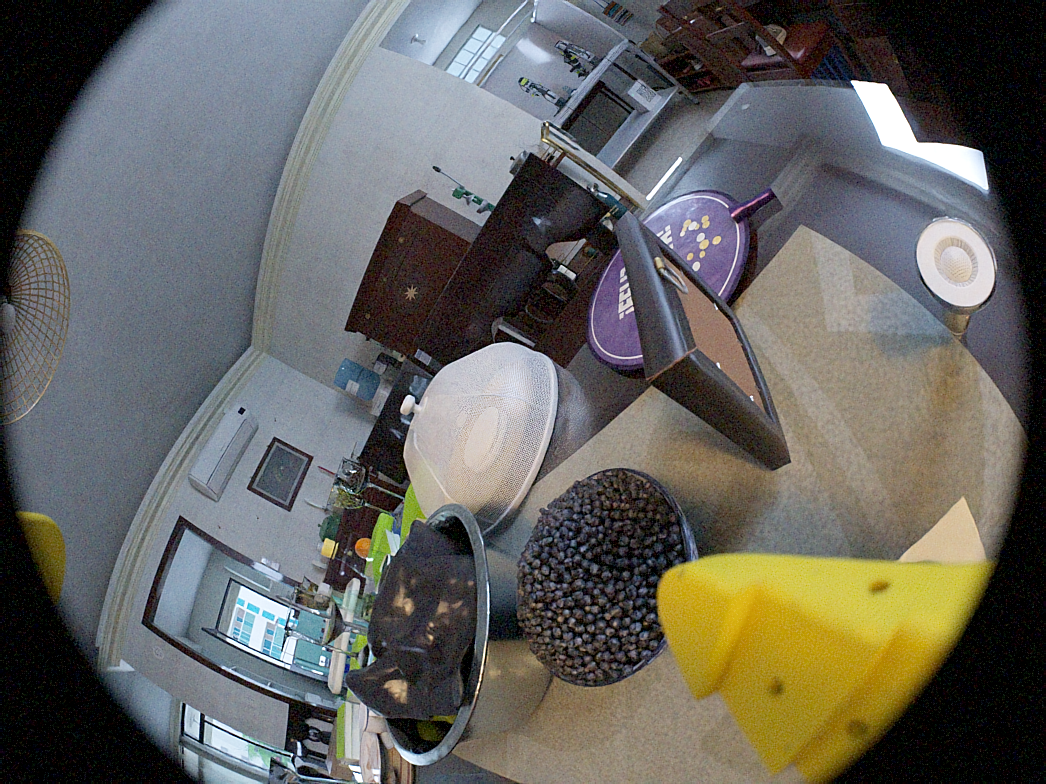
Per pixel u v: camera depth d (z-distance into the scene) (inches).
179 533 52.72
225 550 60.20
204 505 63.78
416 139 70.59
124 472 37.76
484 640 6.13
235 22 15.99
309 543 80.23
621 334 12.79
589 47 83.61
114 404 32.94
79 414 20.70
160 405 53.52
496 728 5.90
